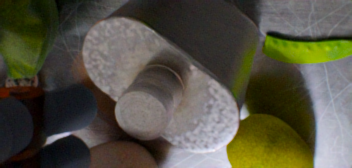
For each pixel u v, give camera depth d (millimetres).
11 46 327
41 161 108
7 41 327
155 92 207
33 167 105
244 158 310
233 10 323
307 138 364
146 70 227
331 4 315
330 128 356
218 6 310
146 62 231
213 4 307
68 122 103
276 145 307
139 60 232
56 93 102
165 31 234
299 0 320
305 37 330
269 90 355
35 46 320
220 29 281
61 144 113
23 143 91
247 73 272
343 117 349
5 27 322
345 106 345
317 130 359
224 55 257
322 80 341
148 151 397
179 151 400
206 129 239
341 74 335
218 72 236
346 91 340
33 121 96
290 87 350
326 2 316
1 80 416
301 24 327
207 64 235
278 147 308
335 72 336
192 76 228
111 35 230
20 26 318
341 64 332
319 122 356
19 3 320
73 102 104
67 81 397
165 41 224
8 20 321
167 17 247
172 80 224
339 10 316
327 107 349
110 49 233
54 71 396
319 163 371
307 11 322
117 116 213
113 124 405
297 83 347
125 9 240
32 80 386
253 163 308
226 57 256
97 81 243
